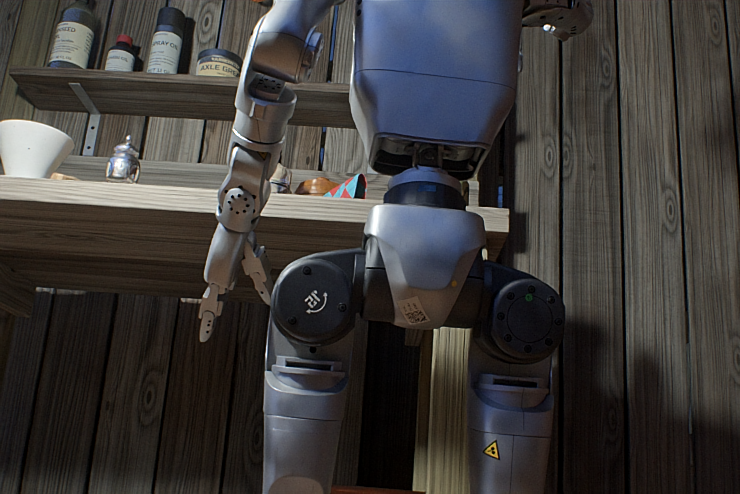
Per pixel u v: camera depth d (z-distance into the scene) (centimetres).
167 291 161.3
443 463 106.1
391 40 92.4
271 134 90.9
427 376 153.9
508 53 93.8
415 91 91.1
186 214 114.9
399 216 87.3
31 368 170.8
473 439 89.9
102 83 174.1
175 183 179.4
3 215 121.4
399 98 90.7
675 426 183.9
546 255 196.3
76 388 169.6
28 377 170.2
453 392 108.9
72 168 180.5
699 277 194.6
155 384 169.9
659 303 192.7
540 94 209.4
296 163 185.1
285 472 83.9
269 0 198.2
